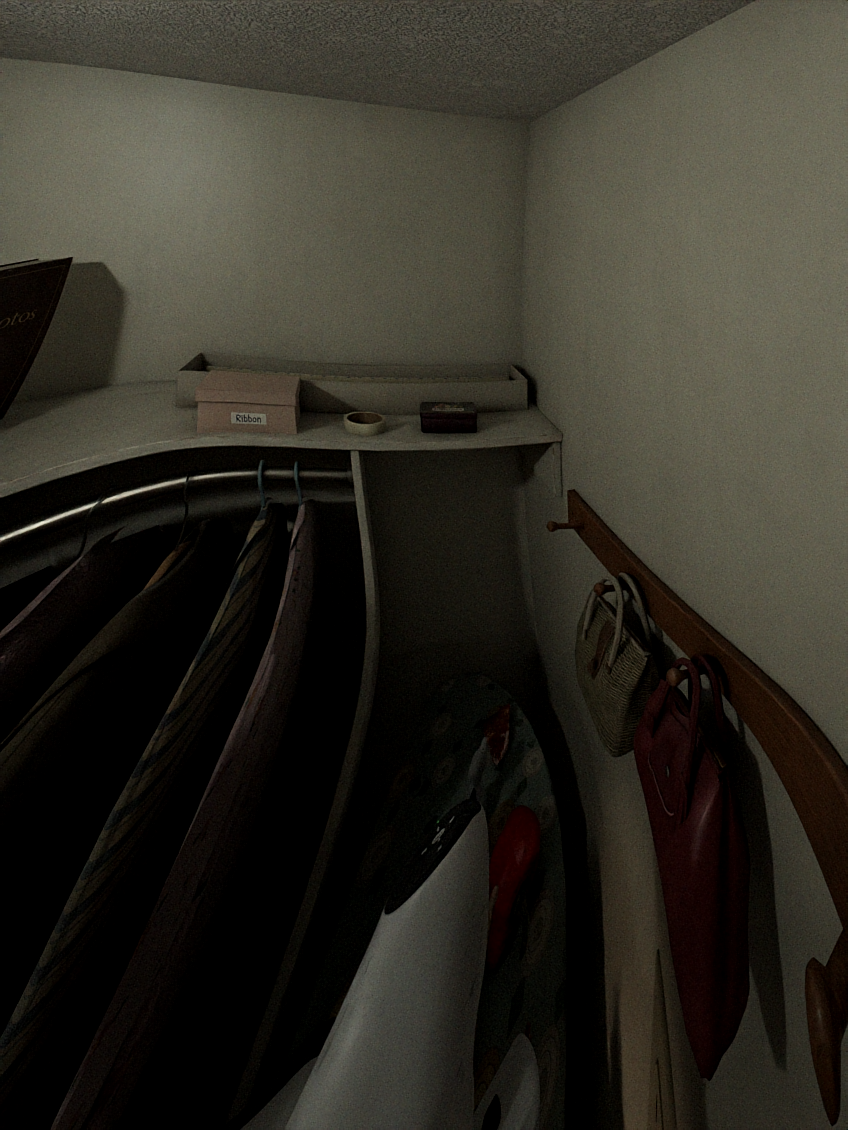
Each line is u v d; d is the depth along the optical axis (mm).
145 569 786
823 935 391
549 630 1129
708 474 647
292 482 1019
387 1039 394
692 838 424
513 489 1320
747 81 684
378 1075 390
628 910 665
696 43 801
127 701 677
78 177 896
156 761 571
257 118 1160
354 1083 387
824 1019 307
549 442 1079
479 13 730
